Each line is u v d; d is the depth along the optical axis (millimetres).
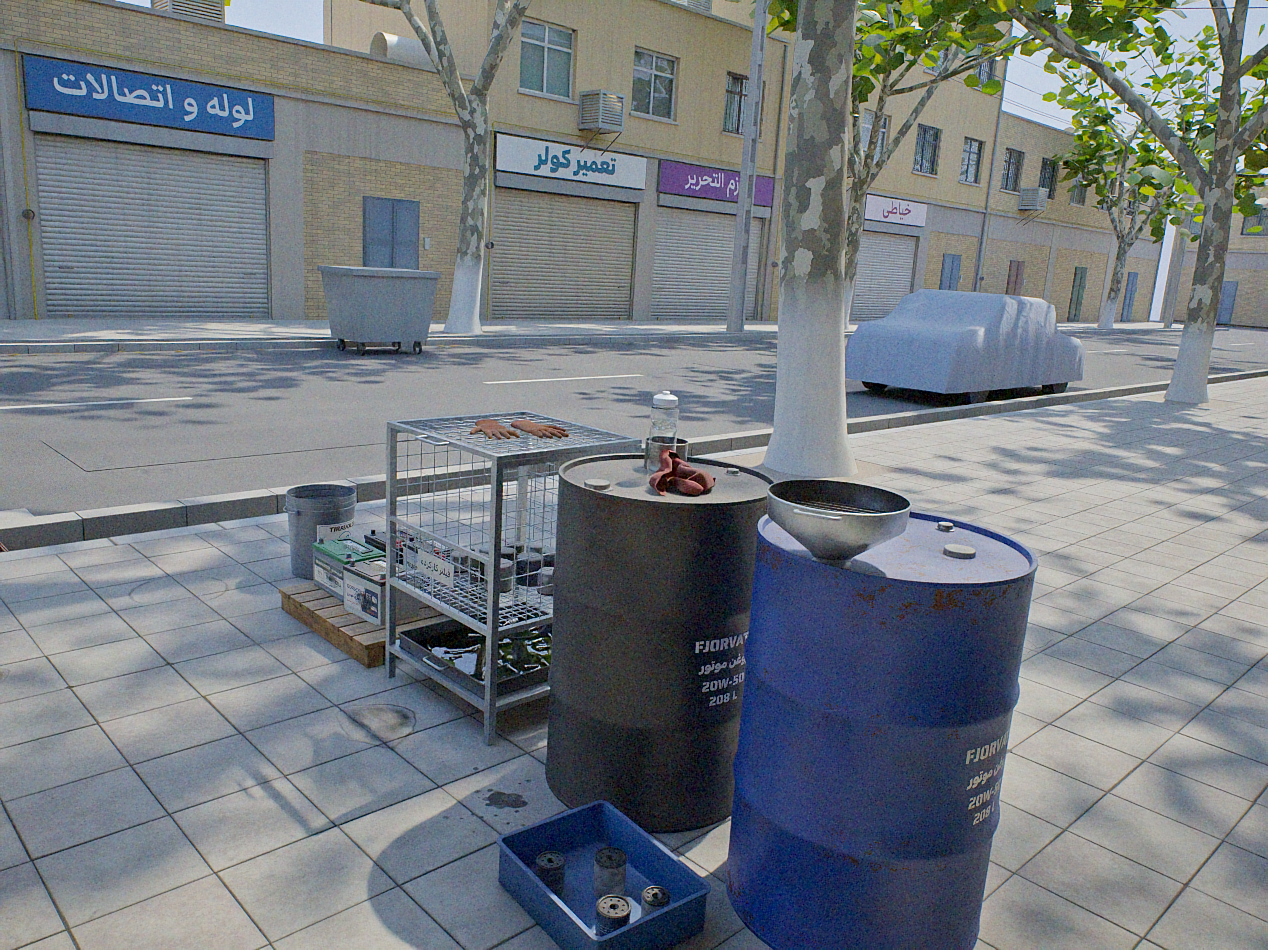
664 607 2320
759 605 2044
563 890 2186
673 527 2276
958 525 2257
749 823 2100
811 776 1939
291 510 4081
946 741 1867
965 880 1985
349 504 4136
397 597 3471
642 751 2406
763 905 2071
